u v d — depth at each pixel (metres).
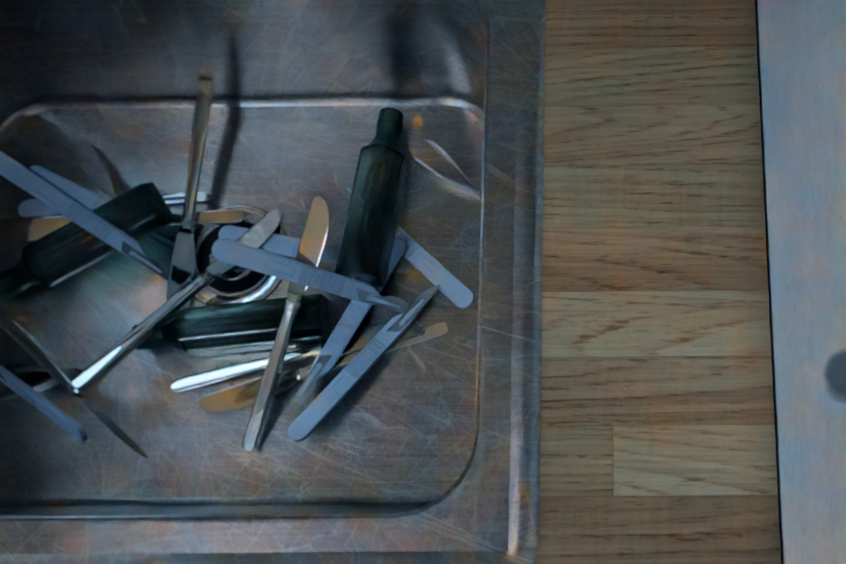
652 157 0.611
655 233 0.599
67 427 0.690
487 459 0.565
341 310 0.766
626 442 0.568
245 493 0.733
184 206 0.765
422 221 0.783
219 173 0.796
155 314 0.734
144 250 0.781
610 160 0.611
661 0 0.638
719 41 0.630
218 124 0.807
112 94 0.802
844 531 0.399
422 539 0.554
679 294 0.589
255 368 0.744
